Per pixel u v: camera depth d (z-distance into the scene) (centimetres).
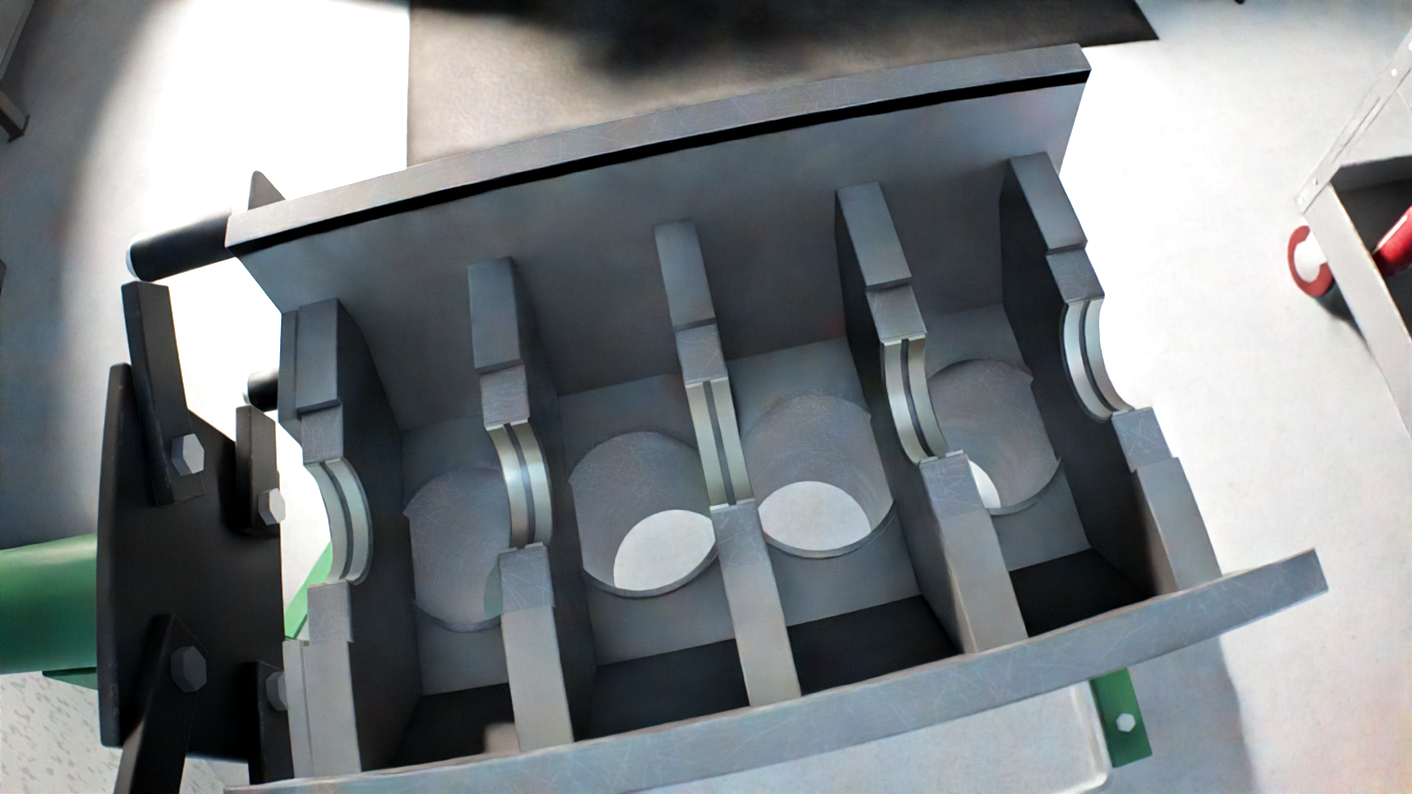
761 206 42.2
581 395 46.8
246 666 41.8
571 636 36.3
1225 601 27.9
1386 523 118.7
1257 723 107.5
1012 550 42.5
